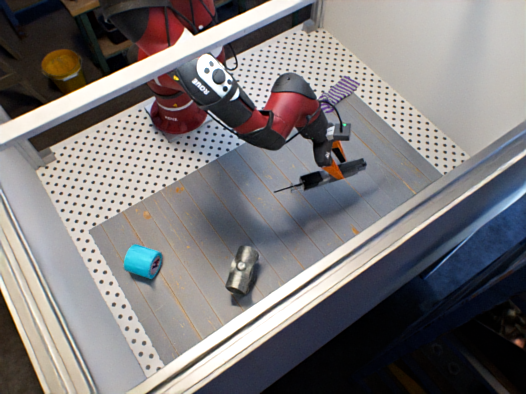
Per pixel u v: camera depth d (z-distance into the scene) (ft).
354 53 5.519
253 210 4.463
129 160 4.778
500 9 3.612
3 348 6.356
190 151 4.830
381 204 4.486
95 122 8.382
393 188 4.577
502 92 4.009
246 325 1.757
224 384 1.949
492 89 4.083
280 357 2.483
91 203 4.520
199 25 3.146
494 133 4.331
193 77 2.710
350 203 4.494
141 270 3.931
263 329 1.729
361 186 4.592
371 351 6.300
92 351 2.536
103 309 3.673
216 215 4.438
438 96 4.700
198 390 1.648
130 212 4.462
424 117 5.039
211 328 3.889
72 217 4.442
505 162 2.104
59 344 1.706
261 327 1.733
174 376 1.674
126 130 4.979
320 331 2.719
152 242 4.298
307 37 5.699
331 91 5.192
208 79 2.739
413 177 4.641
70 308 2.642
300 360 3.556
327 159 3.704
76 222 4.415
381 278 2.493
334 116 5.051
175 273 4.141
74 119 8.421
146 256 3.937
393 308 6.601
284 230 4.351
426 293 6.709
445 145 4.844
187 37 2.629
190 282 4.097
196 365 1.693
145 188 4.603
